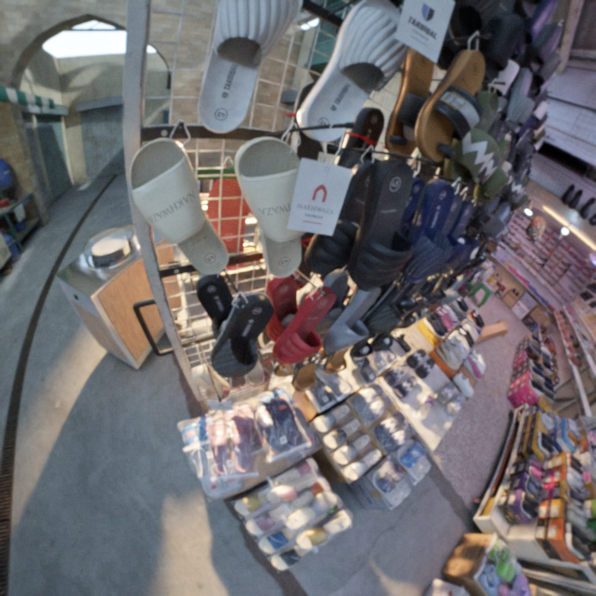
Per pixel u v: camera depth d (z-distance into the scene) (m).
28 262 1.731
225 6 0.100
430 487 1.075
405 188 0.299
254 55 0.181
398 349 1.589
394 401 1.223
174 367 1.482
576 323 1.684
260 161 0.283
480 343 2.476
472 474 1.118
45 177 2.673
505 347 2.559
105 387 1.184
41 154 2.284
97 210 3.125
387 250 0.327
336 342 0.611
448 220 0.485
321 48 1.918
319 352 0.902
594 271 1.740
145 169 0.248
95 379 1.192
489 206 0.782
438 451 1.306
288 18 0.127
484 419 1.551
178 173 0.253
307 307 0.491
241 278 2.410
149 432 1.088
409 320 1.432
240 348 0.528
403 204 0.322
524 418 1.273
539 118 0.443
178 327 1.753
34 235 2.187
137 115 0.204
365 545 0.774
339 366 0.945
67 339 1.307
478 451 1.284
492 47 0.155
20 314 1.218
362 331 0.631
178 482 0.920
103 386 1.183
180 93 2.508
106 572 0.343
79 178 4.419
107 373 1.264
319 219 0.284
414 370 1.425
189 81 2.406
